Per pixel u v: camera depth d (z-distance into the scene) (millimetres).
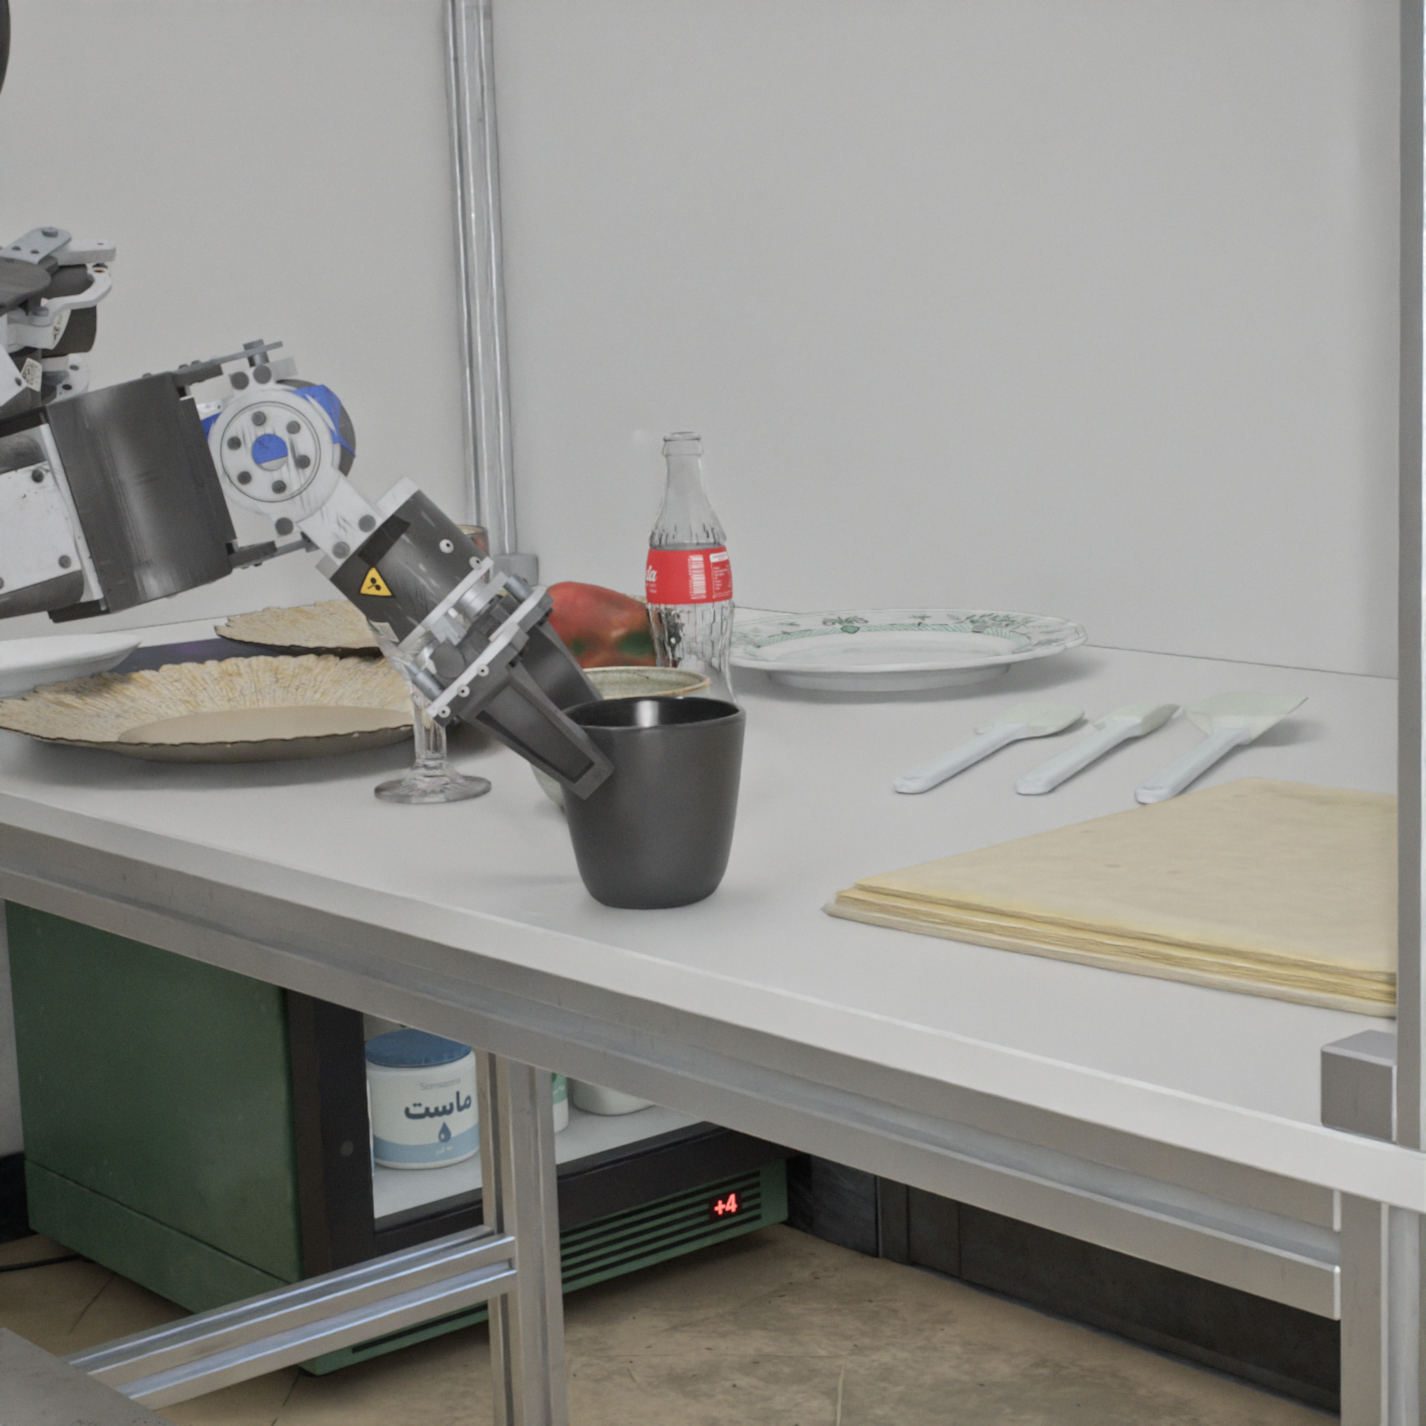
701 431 2237
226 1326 2293
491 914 1233
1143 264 1879
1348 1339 917
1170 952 1086
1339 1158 897
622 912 1228
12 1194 3164
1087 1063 981
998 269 1977
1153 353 1883
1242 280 1819
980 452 2013
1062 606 1974
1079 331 1929
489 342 2407
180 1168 2832
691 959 1143
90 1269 3074
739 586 2228
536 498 2410
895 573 2094
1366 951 1051
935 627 1951
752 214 2159
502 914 1232
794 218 2125
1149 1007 1049
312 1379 2751
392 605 1212
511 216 2384
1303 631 1820
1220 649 1873
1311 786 1361
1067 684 1797
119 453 1147
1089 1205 996
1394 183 1724
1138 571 1917
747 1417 2625
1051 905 1142
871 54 2042
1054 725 1610
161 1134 2853
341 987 1347
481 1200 2747
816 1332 2823
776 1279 2971
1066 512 1959
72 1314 2944
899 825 1387
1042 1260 2836
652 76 2225
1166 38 1840
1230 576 1859
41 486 1113
